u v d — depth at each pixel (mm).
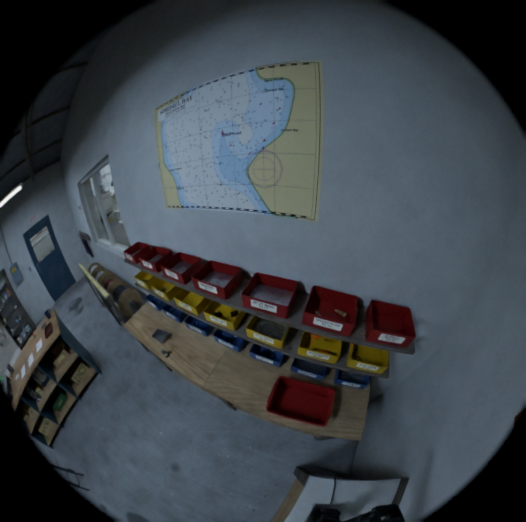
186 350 1071
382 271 625
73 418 689
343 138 434
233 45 295
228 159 618
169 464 810
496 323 261
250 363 1020
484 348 295
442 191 365
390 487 251
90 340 1781
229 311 1054
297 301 789
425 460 247
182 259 1044
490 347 258
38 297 1684
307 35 215
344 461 894
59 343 1021
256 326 951
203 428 1216
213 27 216
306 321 667
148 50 278
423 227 464
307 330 674
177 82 442
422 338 690
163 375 1632
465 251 403
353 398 789
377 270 632
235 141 565
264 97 430
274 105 440
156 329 1189
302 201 611
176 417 1261
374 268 634
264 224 729
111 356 1675
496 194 213
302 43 248
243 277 932
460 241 401
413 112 273
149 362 1736
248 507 547
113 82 426
